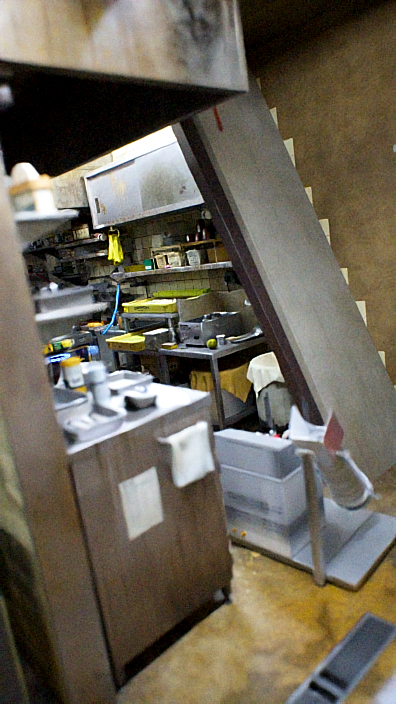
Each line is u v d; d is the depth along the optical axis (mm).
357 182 2774
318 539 1813
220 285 3771
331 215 2941
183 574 1665
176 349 3398
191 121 2690
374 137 2645
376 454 2630
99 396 1655
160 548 1592
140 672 1596
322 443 1632
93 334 4534
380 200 2703
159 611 1606
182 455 1563
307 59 2816
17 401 1238
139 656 1660
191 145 2629
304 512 2019
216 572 1770
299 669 1522
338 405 2580
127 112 2297
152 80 1519
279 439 1971
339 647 1580
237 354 3822
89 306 1400
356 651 1564
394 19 2438
